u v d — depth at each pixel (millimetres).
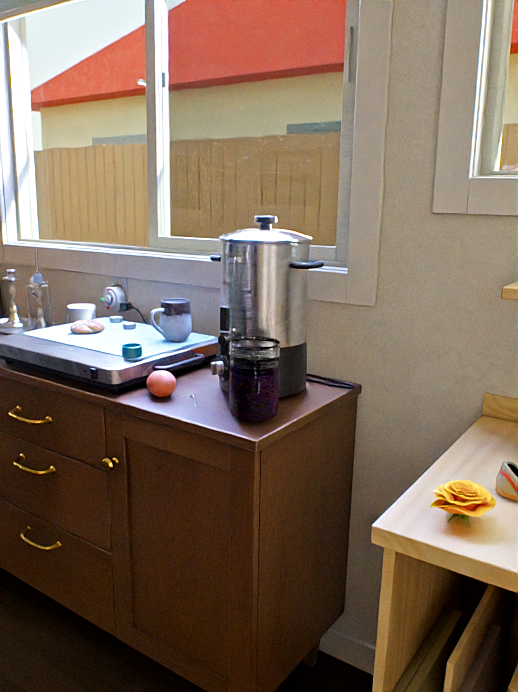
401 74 1301
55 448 1512
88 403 1401
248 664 1259
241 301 1279
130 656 1689
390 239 1387
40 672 1621
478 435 1210
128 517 1402
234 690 1300
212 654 1331
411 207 1344
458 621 1165
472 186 1246
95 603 1543
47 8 1904
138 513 1384
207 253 1761
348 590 1642
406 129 1318
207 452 1210
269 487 1201
